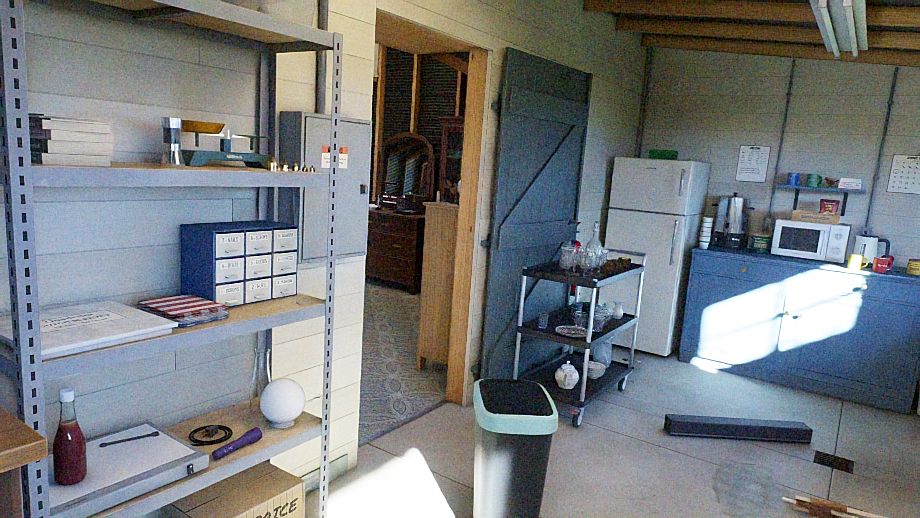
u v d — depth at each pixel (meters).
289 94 2.179
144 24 1.705
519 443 2.071
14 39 1.176
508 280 3.571
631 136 5.184
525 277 3.462
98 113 1.662
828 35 3.019
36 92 1.536
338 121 1.903
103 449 1.694
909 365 3.886
